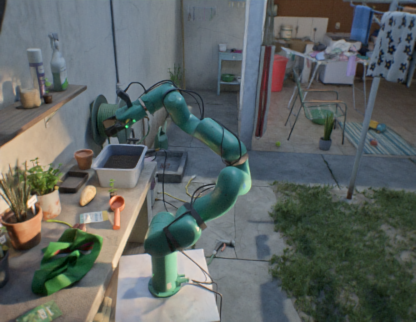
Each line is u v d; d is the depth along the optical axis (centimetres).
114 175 180.6
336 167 404.4
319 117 458.0
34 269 130.8
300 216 308.2
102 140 253.2
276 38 783.1
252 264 258.2
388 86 763.7
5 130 124.8
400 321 214.4
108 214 163.4
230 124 525.7
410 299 229.2
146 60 396.7
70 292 121.4
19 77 157.4
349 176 385.3
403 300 230.5
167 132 490.6
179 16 629.8
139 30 359.4
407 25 176.4
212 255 263.2
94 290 122.4
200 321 121.2
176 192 347.0
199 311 125.0
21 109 146.1
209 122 121.1
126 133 250.5
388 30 196.1
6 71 148.0
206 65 680.5
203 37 659.1
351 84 755.3
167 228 110.6
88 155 199.0
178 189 352.3
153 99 130.5
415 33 170.0
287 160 418.1
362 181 375.7
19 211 144.5
